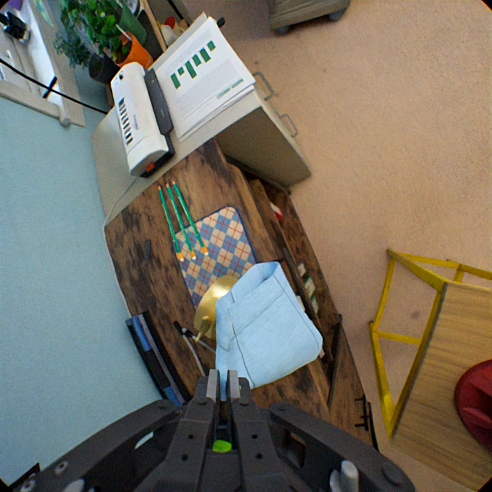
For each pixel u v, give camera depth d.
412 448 0.360
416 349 0.900
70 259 0.517
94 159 0.674
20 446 0.319
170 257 0.513
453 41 0.753
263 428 0.071
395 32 0.828
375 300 0.987
